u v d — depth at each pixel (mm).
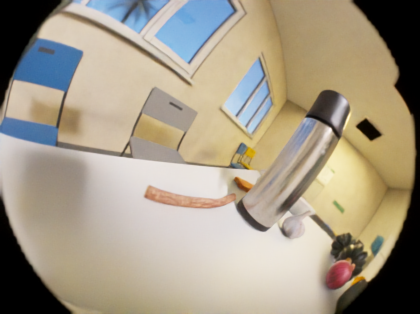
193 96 1291
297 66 1804
